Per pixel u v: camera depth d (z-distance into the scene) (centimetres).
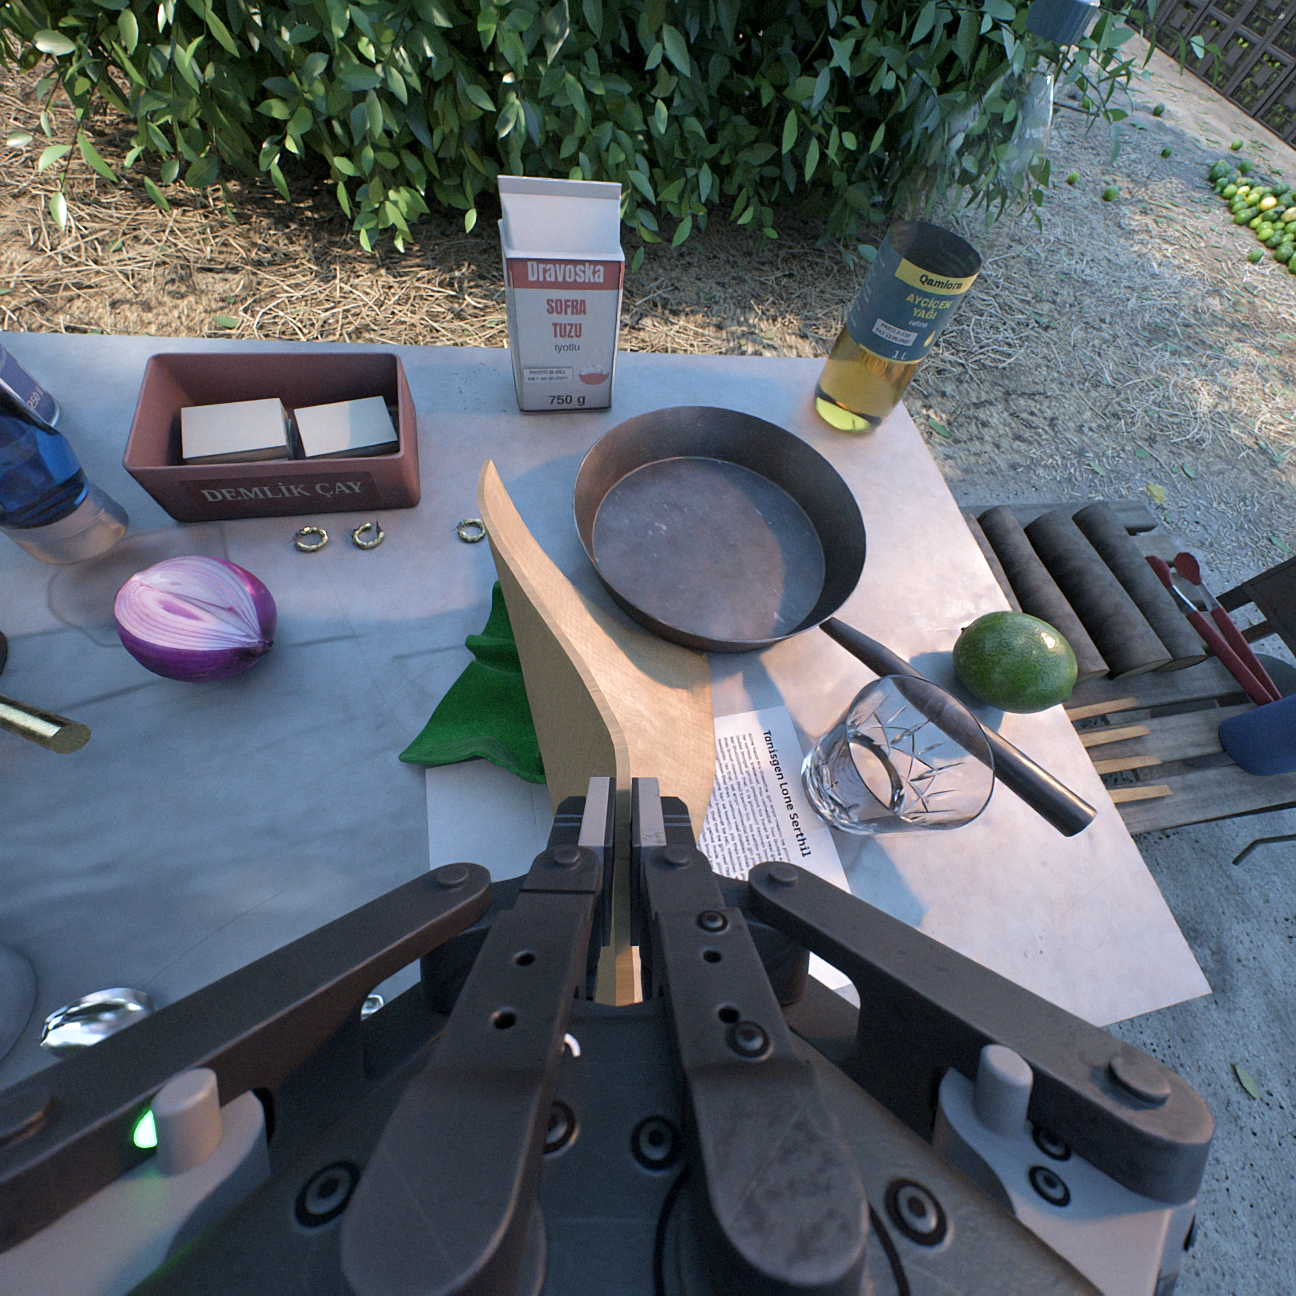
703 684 37.5
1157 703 70.8
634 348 170.4
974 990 7.1
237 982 6.8
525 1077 5.1
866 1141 5.3
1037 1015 6.7
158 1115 5.3
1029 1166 5.7
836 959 8.0
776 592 42.1
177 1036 6.0
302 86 142.4
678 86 159.0
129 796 29.4
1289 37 392.4
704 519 44.3
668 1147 5.1
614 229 36.8
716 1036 5.7
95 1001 24.9
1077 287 239.8
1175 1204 5.4
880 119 189.9
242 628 30.5
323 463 35.4
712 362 54.4
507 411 46.8
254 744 31.5
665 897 8.8
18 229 153.0
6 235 150.4
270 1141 6.5
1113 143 336.6
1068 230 267.1
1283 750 63.0
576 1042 6.2
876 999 7.5
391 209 148.6
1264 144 388.2
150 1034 6.1
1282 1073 104.8
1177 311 244.7
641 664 36.2
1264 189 312.7
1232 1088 102.1
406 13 126.4
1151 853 121.5
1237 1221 92.6
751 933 9.1
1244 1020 108.3
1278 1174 96.8
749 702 37.9
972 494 166.5
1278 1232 92.8
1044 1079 6.0
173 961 26.5
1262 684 73.1
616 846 13.3
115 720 31.0
